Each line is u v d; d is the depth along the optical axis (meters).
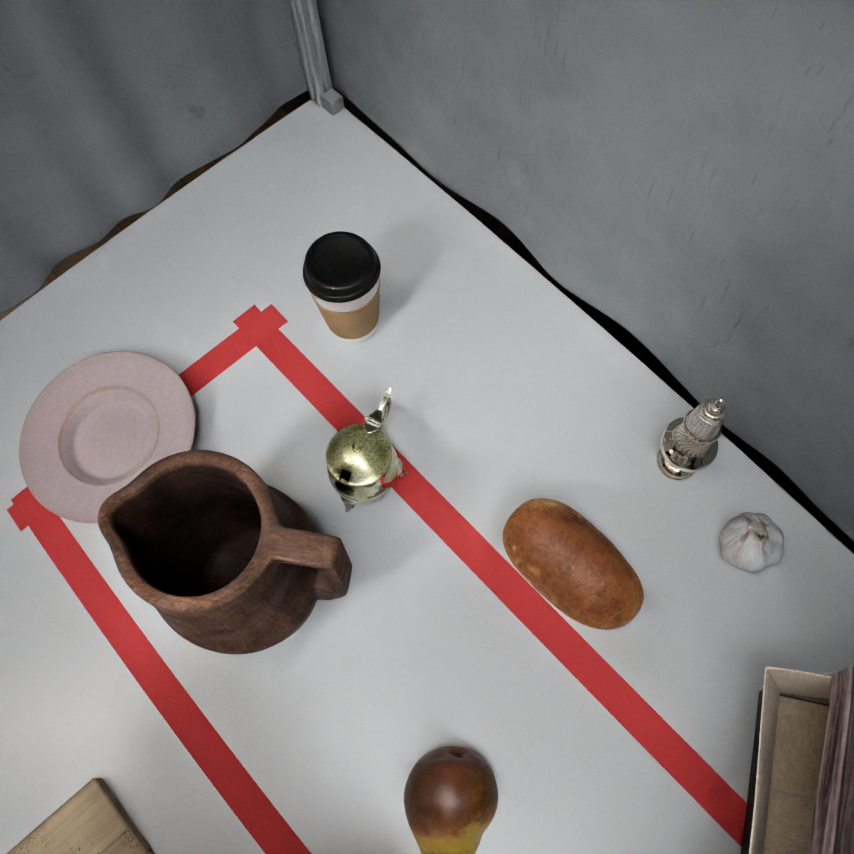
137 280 0.780
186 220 0.806
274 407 0.722
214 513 0.630
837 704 0.474
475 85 0.657
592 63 0.521
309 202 0.809
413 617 0.646
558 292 0.758
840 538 1.224
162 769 0.607
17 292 0.764
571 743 0.605
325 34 0.799
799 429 0.623
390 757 0.606
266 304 0.764
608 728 0.608
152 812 0.594
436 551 0.667
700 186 0.531
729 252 0.548
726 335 0.612
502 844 0.579
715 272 0.575
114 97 0.690
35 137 0.662
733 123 0.468
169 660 0.639
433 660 0.633
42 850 0.571
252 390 0.729
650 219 0.601
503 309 0.753
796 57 0.399
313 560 0.495
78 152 0.711
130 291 0.775
